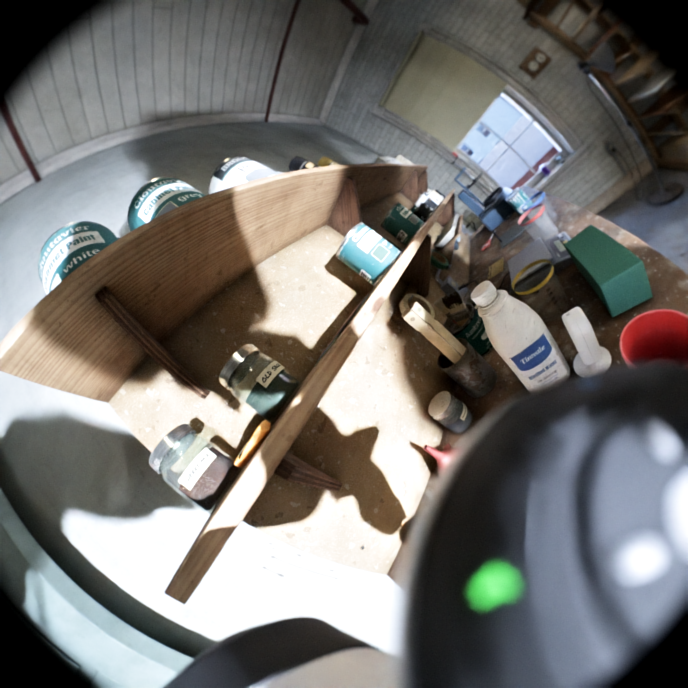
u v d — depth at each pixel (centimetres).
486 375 42.8
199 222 21.8
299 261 51.5
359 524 31.6
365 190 66.7
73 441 16.8
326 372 18.5
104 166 35.6
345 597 26.0
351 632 21.3
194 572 7.2
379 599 27.5
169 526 20.9
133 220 21.3
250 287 42.4
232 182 32.1
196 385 26.8
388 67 92.0
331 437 37.2
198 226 22.1
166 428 25.2
